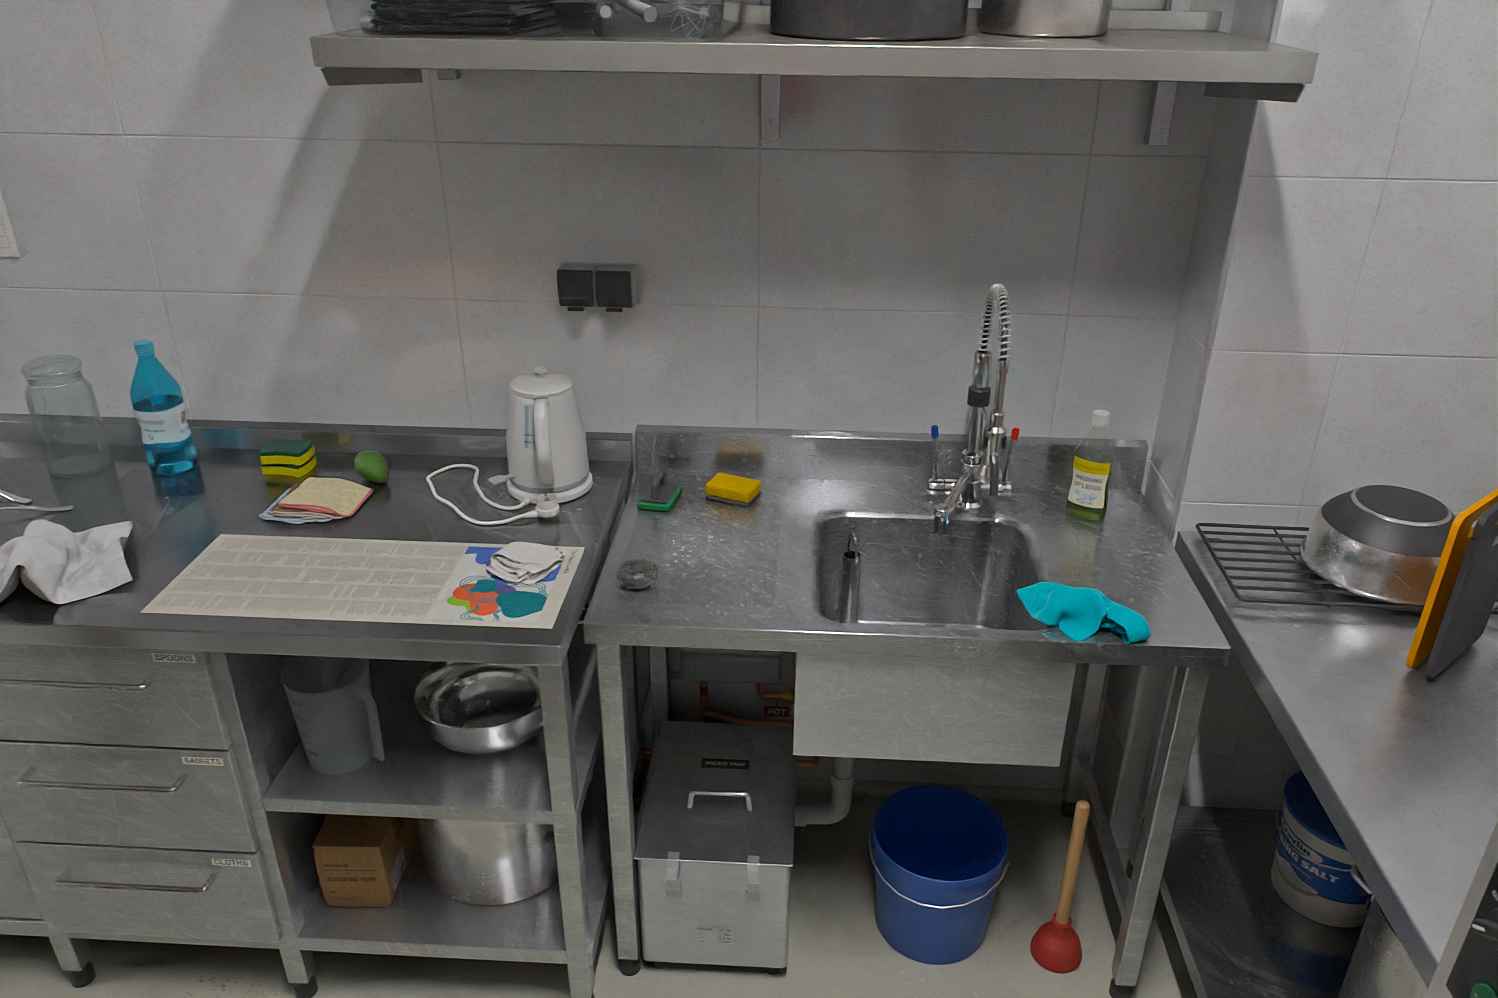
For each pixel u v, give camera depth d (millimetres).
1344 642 1760
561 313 2179
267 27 1967
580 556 1920
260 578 1842
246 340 2241
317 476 2197
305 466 2203
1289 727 1586
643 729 2609
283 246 2148
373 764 1981
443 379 2256
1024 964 2221
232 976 2176
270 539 1963
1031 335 2146
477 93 1998
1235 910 2109
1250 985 1957
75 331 2253
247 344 2245
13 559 1717
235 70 2003
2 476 2182
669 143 2019
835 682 1835
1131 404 2199
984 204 2038
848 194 2043
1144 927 2052
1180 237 2046
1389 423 1989
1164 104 1912
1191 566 2014
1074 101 1949
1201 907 2115
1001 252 2077
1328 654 1729
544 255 2127
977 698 1834
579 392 2253
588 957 2036
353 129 2039
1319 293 1890
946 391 2208
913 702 1845
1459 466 2019
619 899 2093
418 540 1967
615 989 2158
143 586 1817
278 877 1983
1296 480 2049
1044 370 2177
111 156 2086
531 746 2030
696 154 2026
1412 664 1667
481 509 2077
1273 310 1907
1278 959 2008
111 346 2263
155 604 1767
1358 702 1619
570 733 1819
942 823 2358
